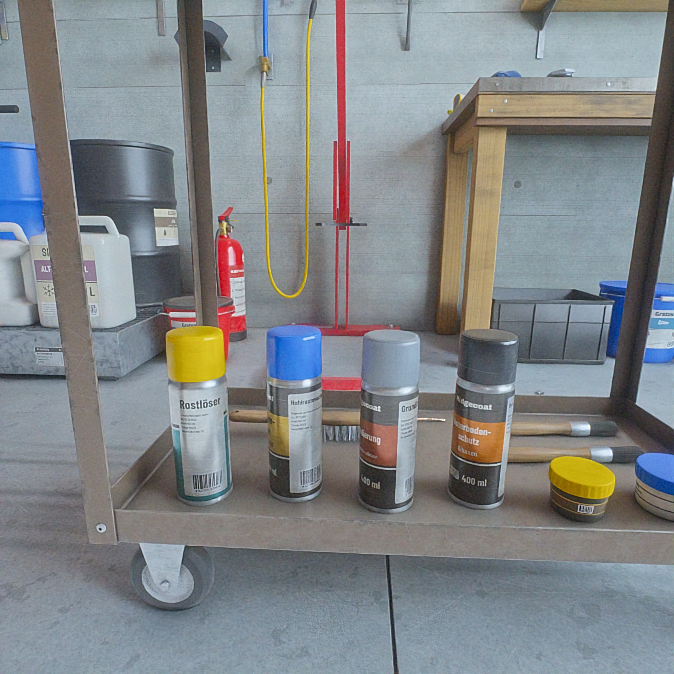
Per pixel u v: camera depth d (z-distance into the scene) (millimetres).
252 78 1844
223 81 1853
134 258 1657
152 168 1647
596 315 1515
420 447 681
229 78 1849
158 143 1922
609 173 1853
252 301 2060
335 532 458
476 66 1789
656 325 1535
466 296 1454
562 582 597
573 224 1907
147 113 1896
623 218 1890
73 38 1845
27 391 1268
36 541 667
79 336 421
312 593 578
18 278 1411
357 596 574
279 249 1999
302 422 521
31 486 807
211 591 579
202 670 475
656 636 517
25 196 1651
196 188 750
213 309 796
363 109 1848
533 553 451
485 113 1287
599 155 1839
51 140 381
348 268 1874
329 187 1926
